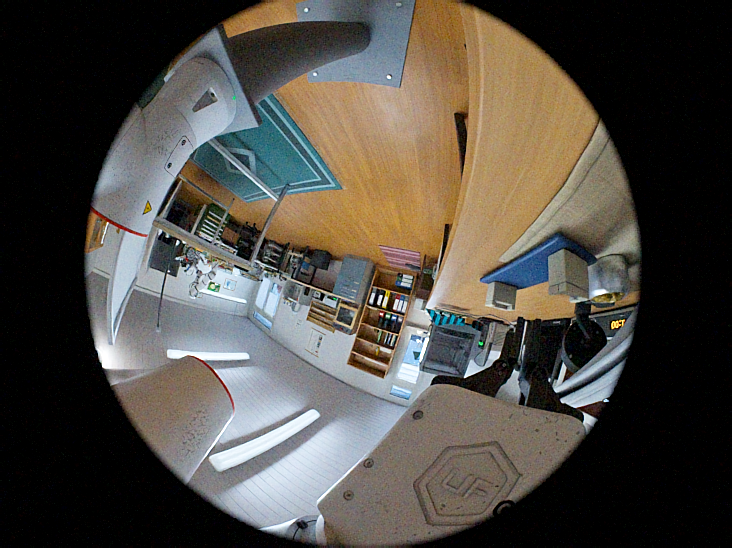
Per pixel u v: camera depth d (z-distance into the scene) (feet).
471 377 0.240
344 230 7.309
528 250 0.311
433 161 2.546
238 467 1.202
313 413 5.125
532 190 0.169
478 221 0.332
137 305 3.101
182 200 9.551
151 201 0.219
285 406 5.250
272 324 13.617
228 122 0.414
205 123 0.288
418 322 9.901
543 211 0.182
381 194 4.133
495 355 2.646
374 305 11.137
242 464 1.382
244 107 0.380
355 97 1.690
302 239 10.931
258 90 0.391
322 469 2.428
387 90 1.464
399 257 8.397
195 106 0.188
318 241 10.235
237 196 6.465
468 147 0.220
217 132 0.412
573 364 0.177
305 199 5.492
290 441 3.282
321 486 1.699
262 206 7.063
